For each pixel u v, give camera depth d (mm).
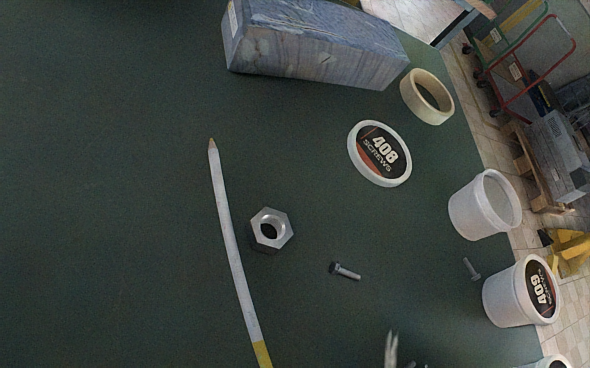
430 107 447
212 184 232
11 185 151
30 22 190
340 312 254
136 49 231
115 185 183
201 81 262
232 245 214
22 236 145
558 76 3843
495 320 357
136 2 248
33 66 180
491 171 399
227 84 279
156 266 181
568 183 2391
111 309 155
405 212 356
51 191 160
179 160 221
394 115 426
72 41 201
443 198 411
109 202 177
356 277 272
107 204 176
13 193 150
